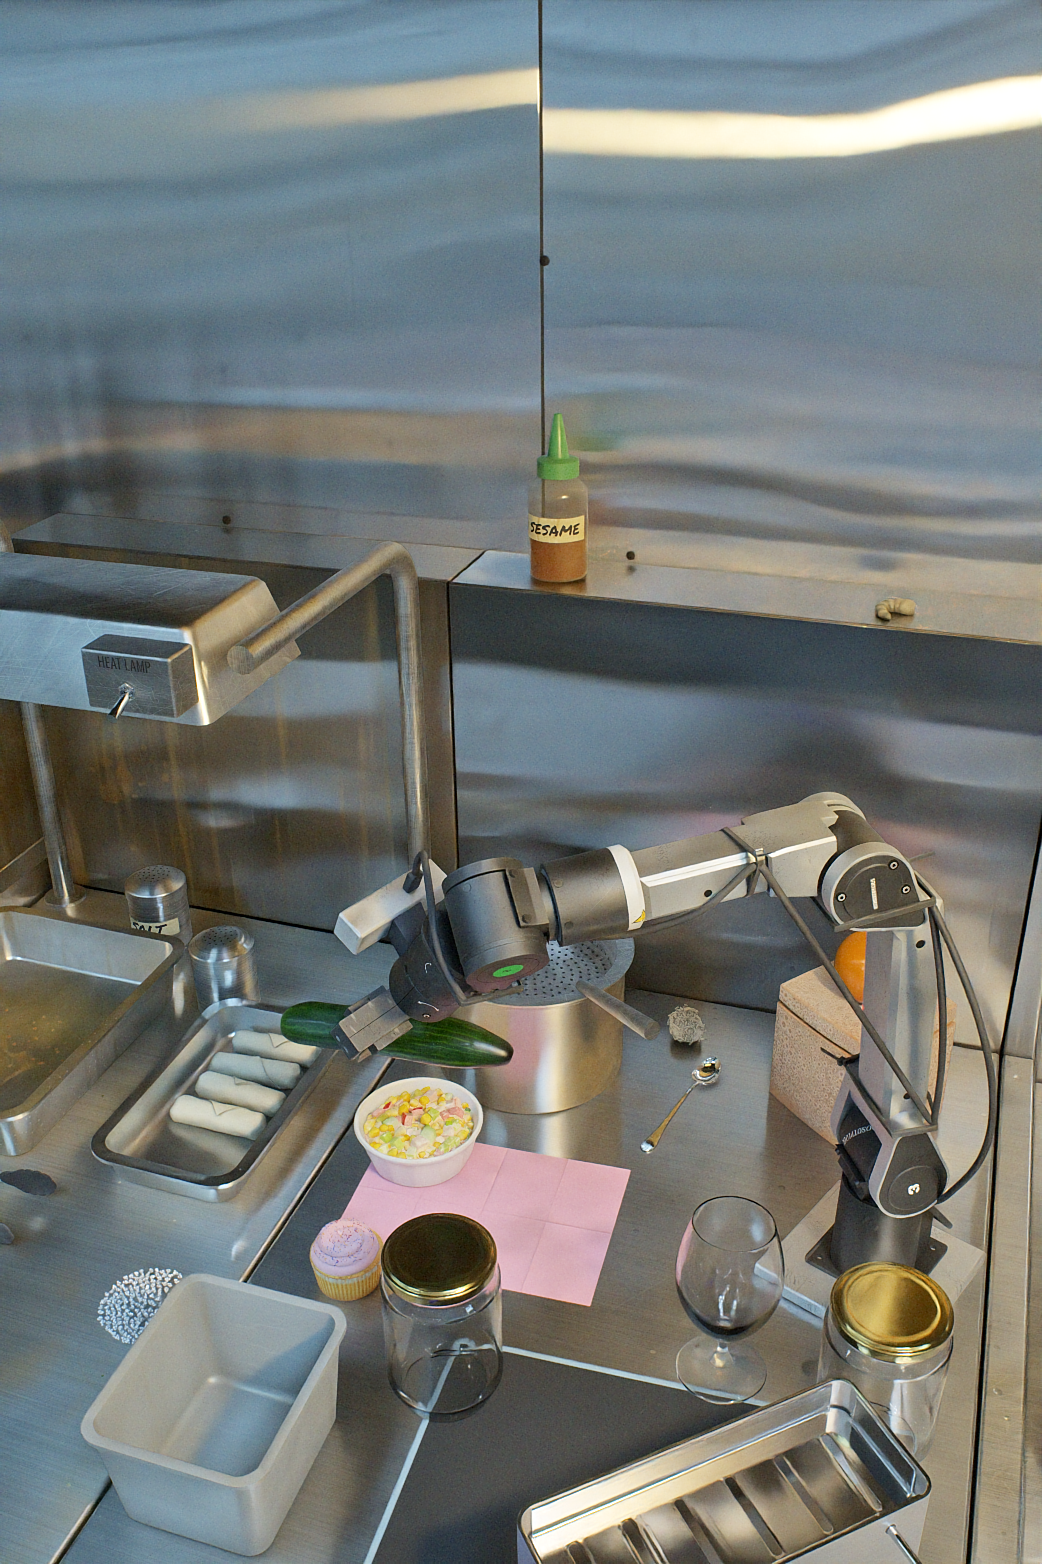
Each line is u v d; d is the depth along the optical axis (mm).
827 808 973
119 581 1185
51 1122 1345
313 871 1635
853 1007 982
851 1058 1123
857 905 941
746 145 1256
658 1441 1028
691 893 936
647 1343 1114
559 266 1357
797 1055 1328
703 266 1314
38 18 1416
